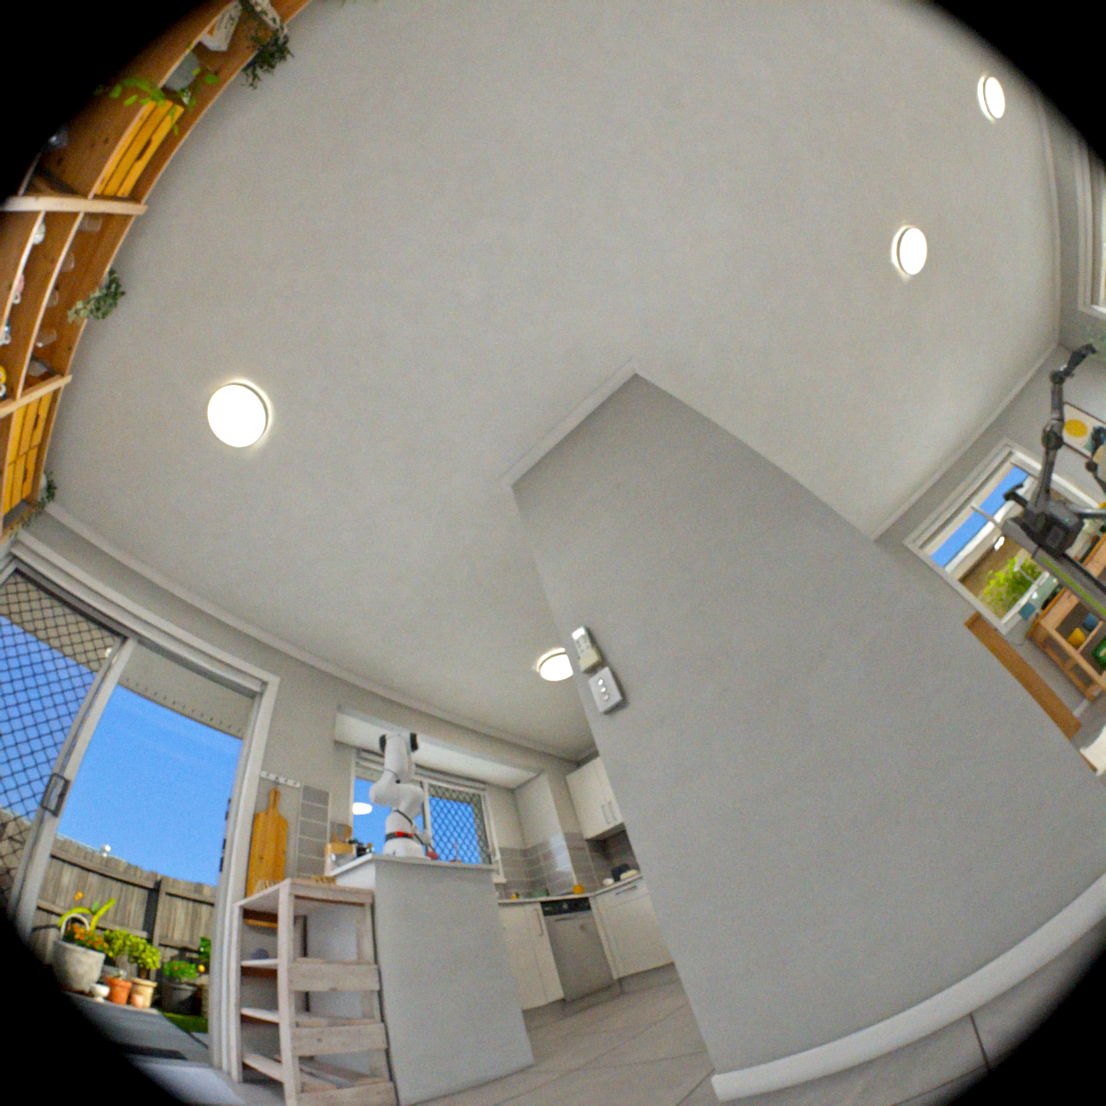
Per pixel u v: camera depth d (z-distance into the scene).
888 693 0.681
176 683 2.054
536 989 1.863
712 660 0.994
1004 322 2.334
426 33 0.865
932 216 1.698
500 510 2.347
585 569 1.483
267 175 1.055
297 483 1.911
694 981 0.590
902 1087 0.203
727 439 1.348
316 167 1.108
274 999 1.011
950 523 3.025
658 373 2.081
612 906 2.738
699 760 0.878
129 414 1.382
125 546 1.733
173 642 1.808
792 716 0.794
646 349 1.985
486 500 2.285
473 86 1.065
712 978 0.576
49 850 0.717
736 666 0.943
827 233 1.733
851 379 2.378
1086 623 1.674
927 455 3.064
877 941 0.448
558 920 2.393
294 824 1.758
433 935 1.152
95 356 1.155
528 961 2.006
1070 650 1.682
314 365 1.610
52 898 1.602
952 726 0.564
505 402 1.982
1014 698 0.500
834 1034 0.382
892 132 1.339
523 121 1.206
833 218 1.679
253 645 2.287
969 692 0.568
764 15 0.929
